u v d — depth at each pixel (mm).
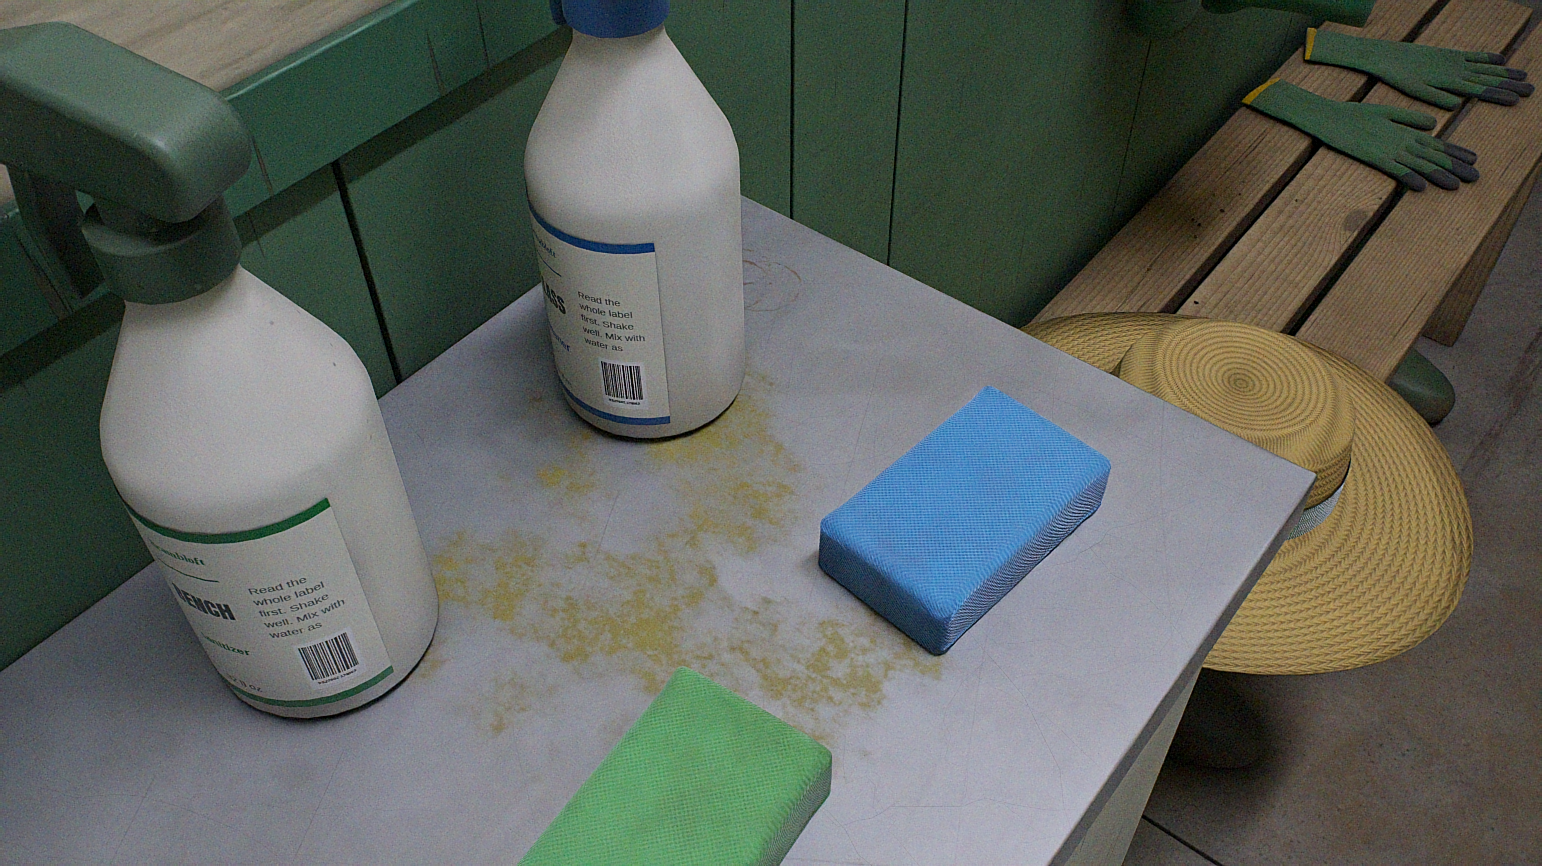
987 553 505
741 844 427
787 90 761
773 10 715
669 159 491
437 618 515
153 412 392
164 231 363
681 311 533
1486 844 1369
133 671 508
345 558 440
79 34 348
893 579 501
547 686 502
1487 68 1508
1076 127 1148
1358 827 1382
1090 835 616
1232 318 1246
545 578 536
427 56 530
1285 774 1424
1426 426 1152
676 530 553
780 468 575
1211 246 1318
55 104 334
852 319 640
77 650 514
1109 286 1278
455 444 586
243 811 468
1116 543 546
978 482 529
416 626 494
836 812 466
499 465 578
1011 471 533
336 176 539
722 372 574
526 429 592
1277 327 1237
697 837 428
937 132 939
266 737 488
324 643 458
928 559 504
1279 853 1364
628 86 479
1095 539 548
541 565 541
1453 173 1386
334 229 542
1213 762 1410
